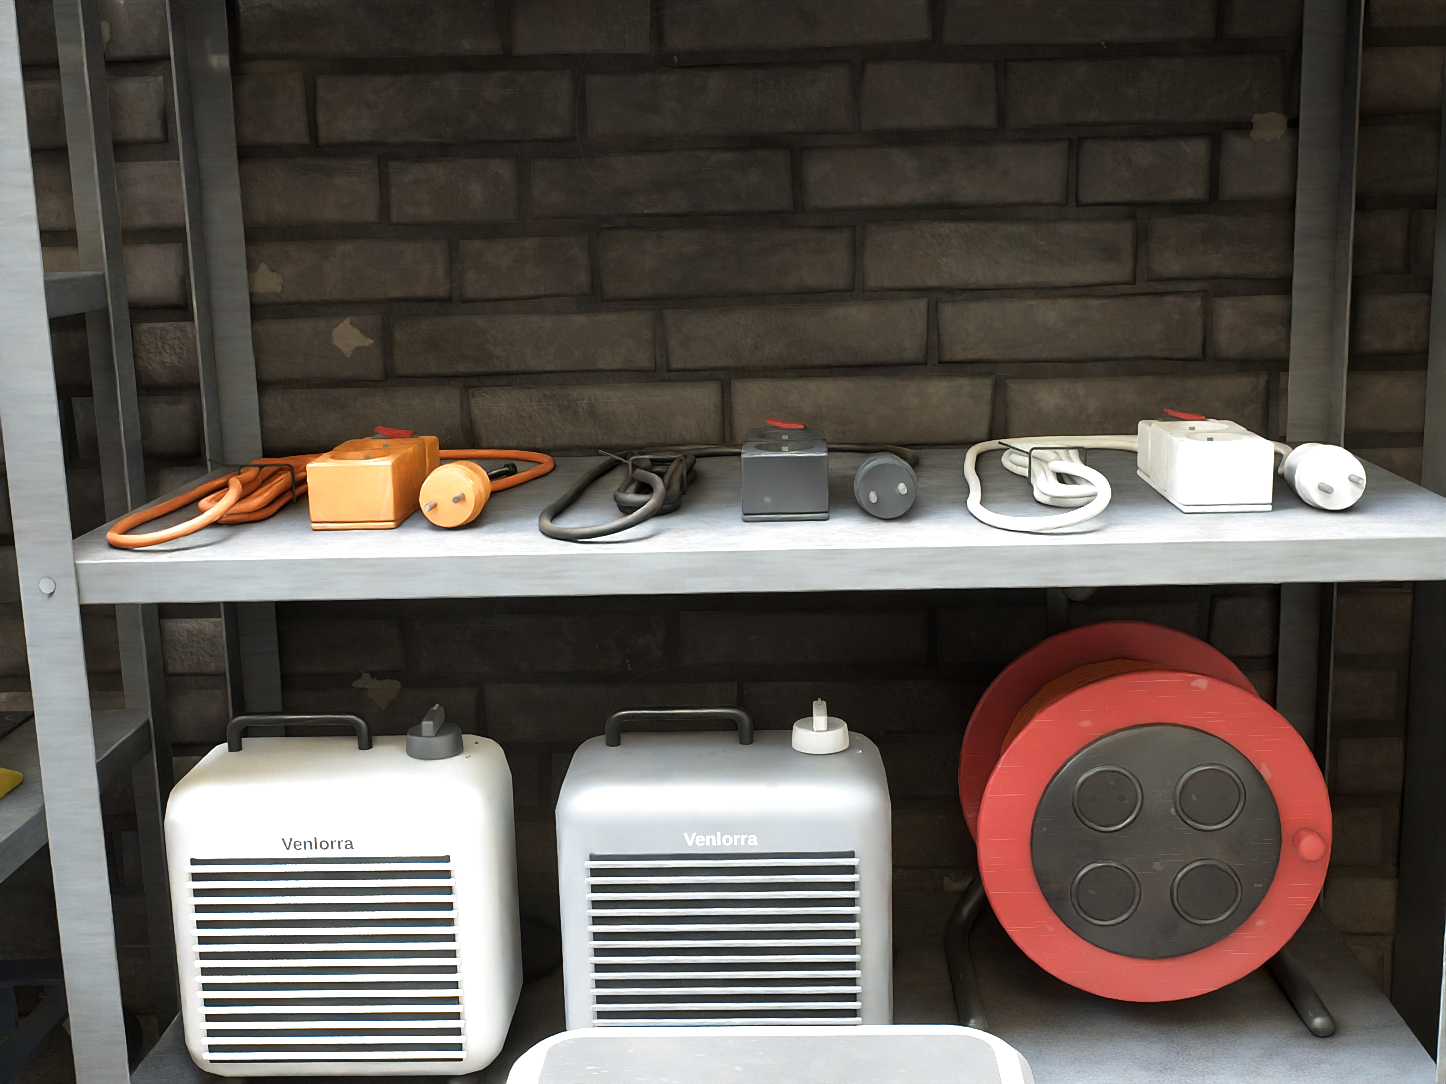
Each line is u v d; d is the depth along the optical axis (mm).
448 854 1097
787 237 1360
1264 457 1071
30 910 1503
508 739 1455
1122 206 1349
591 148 1354
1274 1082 1129
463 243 1372
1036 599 1416
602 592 1025
